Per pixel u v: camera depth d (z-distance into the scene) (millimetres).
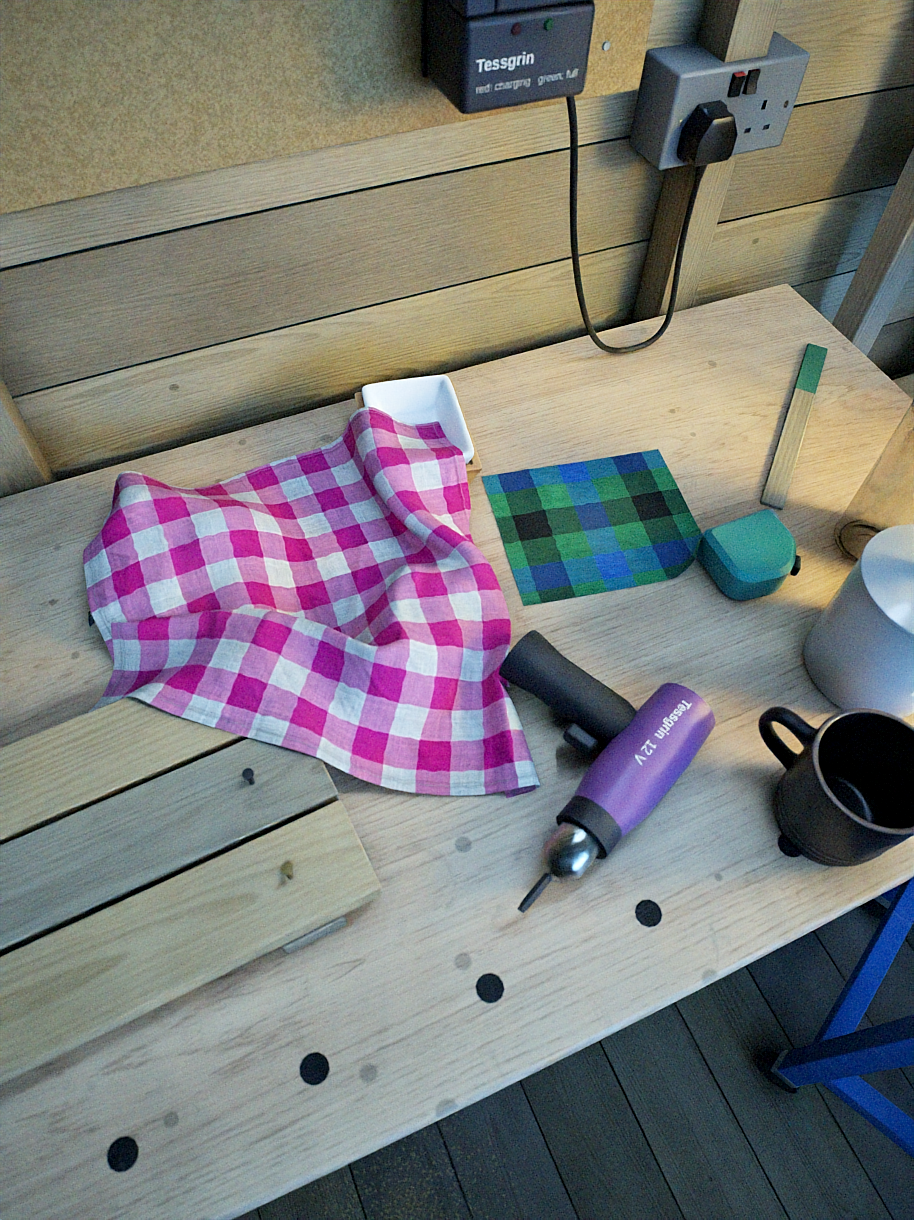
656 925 547
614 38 630
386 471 710
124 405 791
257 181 674
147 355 759
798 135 862
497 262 838
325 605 688
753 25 687
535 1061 500
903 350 1284
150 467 775
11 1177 459
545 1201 1184
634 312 970
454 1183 1195
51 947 496
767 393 849
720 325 912
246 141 582
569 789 601
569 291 909
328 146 609
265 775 563
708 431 815
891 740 550
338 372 868
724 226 924
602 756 572
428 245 789
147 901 513
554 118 736
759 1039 1311
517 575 709
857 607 580
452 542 683
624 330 903
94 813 545
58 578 700
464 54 524
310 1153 470
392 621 632
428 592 660
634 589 704
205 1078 491
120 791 561
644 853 575
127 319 723
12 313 676
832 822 515
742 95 728
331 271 769
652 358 877
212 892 518
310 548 721
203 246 699
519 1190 1191
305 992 520
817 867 571
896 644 560
